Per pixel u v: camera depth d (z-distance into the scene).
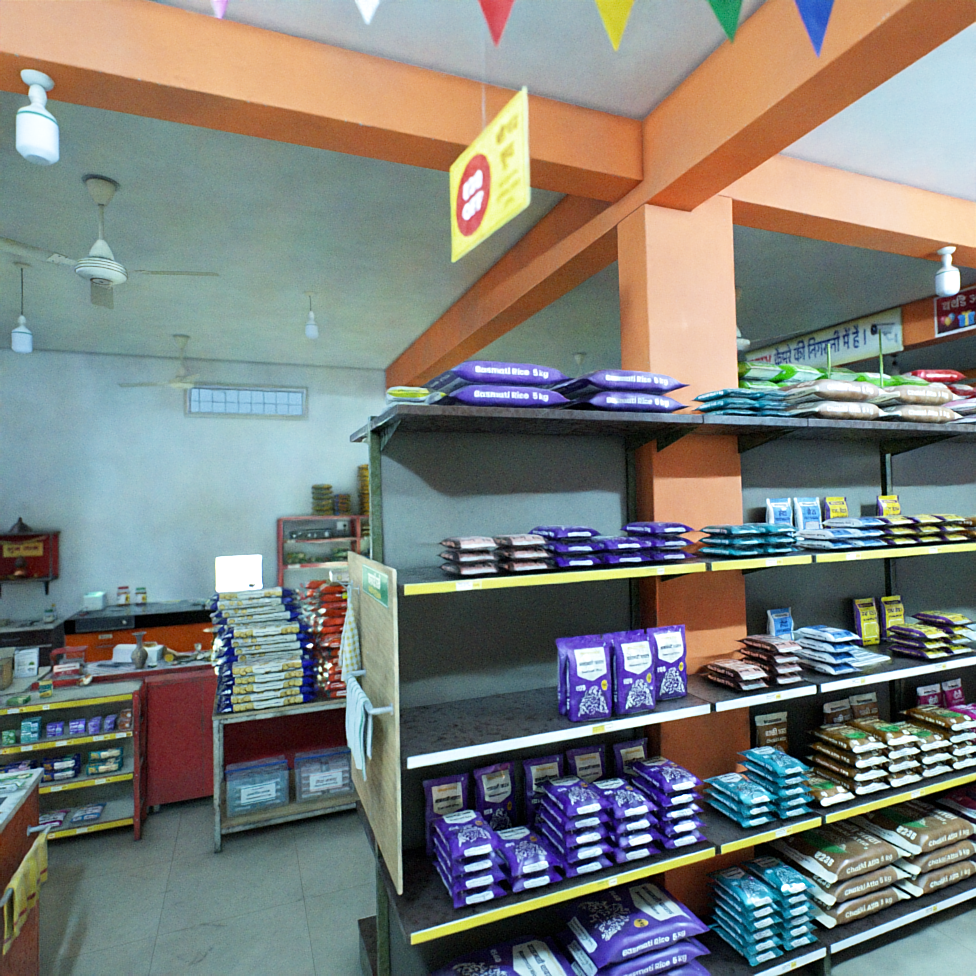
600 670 1.983
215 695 3.609
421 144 2.188
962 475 3.276
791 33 1.804
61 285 4.150
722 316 2.596
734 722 2.544
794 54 1.795
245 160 2.701
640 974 2.009
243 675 3.318
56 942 2.591
